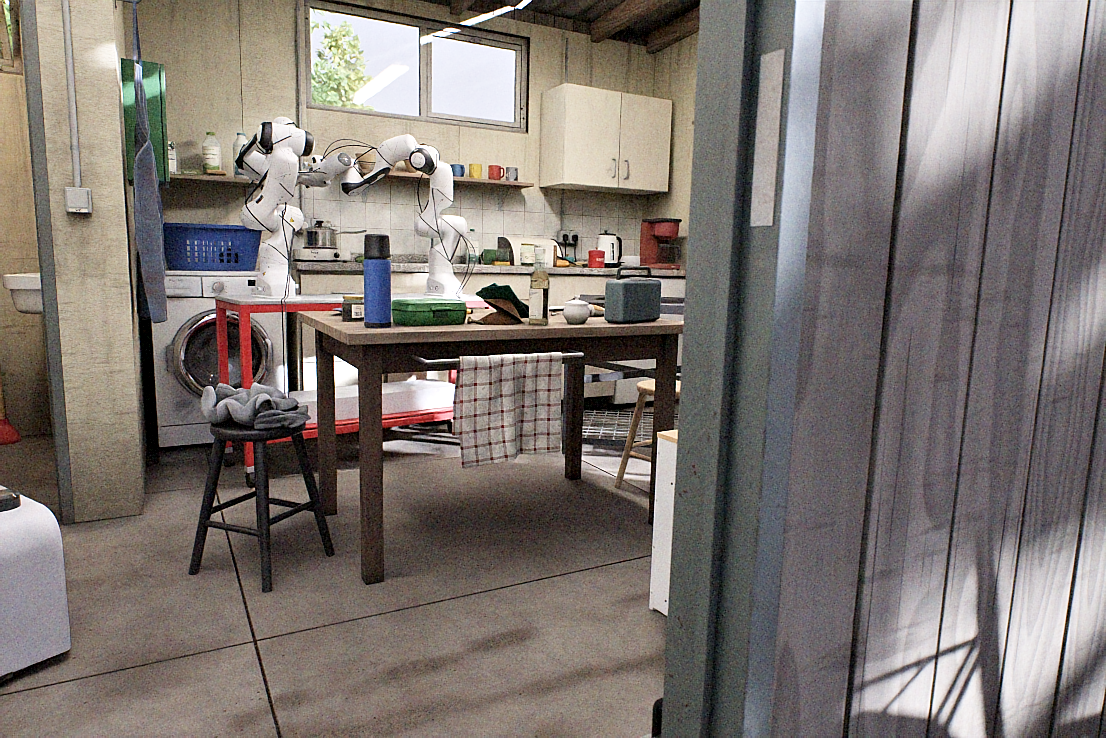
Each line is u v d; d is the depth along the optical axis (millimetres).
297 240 4075
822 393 647
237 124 3849
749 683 654
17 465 3103
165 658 1670
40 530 1580
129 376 2486
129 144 2822
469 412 2020
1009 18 703
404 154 3340
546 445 2167
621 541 2444
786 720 690
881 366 685
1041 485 861
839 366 653
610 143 4593
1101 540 957
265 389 2168
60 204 2320
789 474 642
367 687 1580
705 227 669
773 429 621
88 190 2318
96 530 2415
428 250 4455
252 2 3799
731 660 667
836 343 646
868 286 656
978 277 733
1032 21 718
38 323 3549
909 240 672
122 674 1601
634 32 4972
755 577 637
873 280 658
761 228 607
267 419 2005
